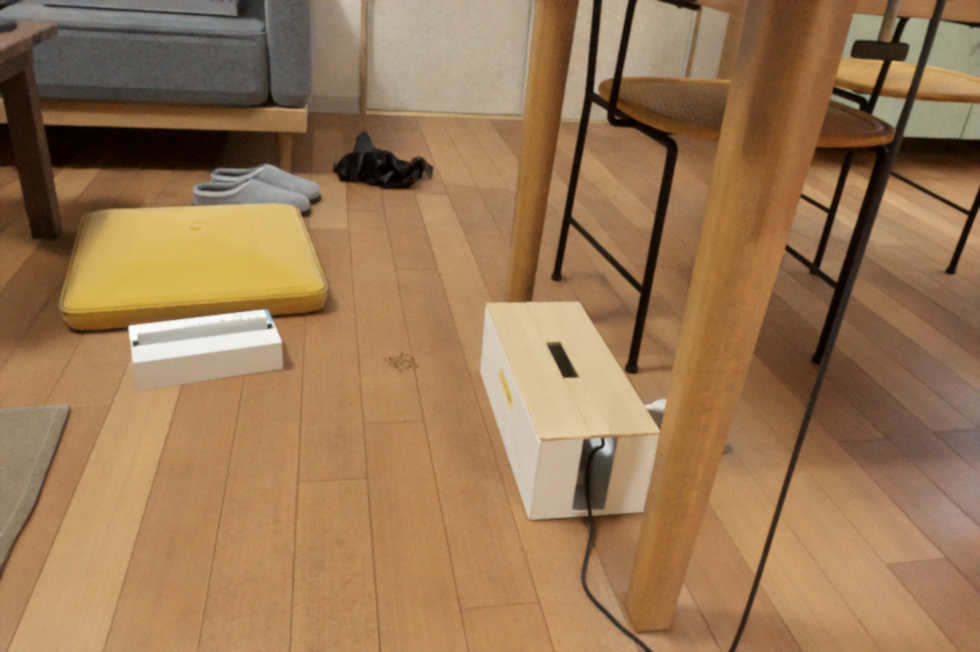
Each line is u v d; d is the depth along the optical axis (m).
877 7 0.574
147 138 2.333
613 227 1.980
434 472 1.062
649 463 0.983
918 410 1.310
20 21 1.501
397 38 2.769
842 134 1.165
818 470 1.138
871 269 1.869
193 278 1.378
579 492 1.042
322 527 0.952
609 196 2.203
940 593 0.939
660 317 1.543
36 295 1.413
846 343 1.509
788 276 1.787
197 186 1.835
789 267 1.837
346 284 1.559
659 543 0.787
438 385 1.257
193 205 1.836
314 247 1.710
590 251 1.823
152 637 0.793
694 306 0.699
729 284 0.655
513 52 2.867
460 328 1.434
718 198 0.652
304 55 1.954
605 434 0.948
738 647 0.843
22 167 1.558
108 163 2.099
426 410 1.191
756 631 0.864
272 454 1.068
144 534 0.917
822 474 1.130
